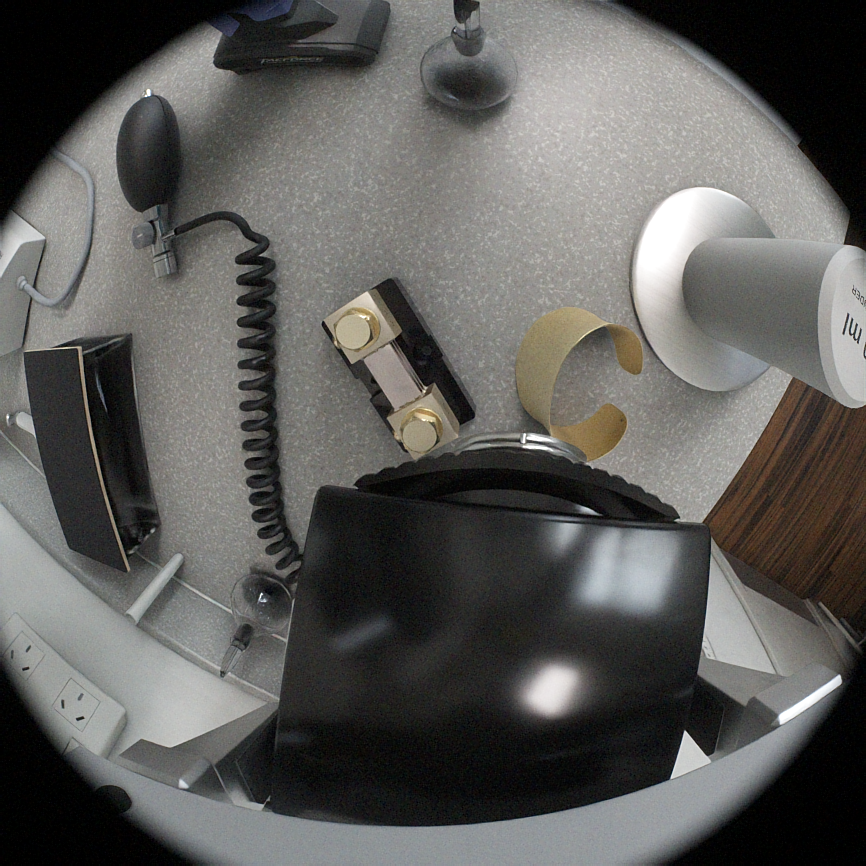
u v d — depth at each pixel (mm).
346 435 255
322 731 63
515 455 79
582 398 233
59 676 171
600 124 171
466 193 197
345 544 75
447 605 69
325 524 77
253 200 205
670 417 231
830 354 91
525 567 70
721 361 208
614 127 170
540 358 205
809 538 1232
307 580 74
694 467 241
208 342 240
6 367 264
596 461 246
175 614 295
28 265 206
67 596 251
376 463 260
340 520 77
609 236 197
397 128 184
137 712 215
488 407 240
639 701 58
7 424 279
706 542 66
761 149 153
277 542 285
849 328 84
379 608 70
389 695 65
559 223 198
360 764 60
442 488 91
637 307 205
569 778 55
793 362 116
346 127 185
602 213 192
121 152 154
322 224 209
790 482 1155
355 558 74
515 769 57
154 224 194
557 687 62
